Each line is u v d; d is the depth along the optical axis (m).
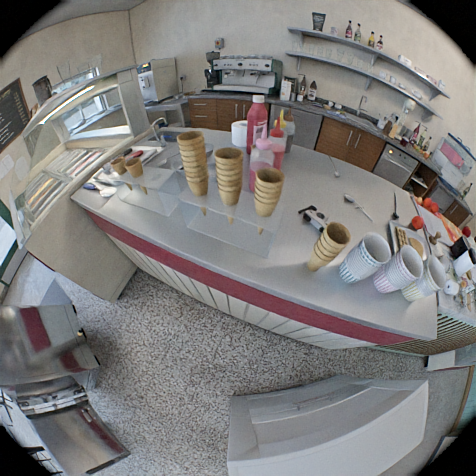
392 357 0.855
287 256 0.404
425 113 0.870
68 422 0.327
